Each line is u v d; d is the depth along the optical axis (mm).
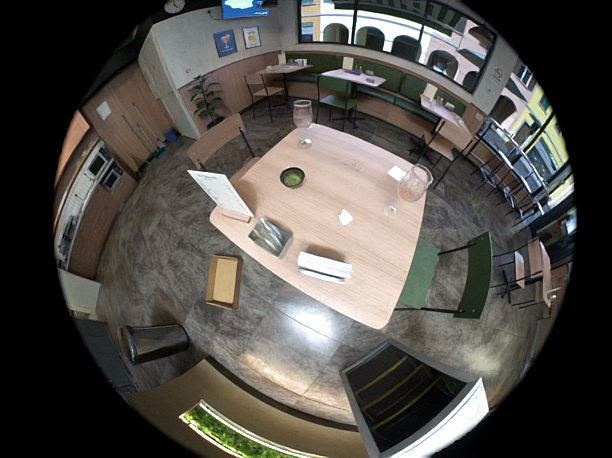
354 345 867
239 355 802
